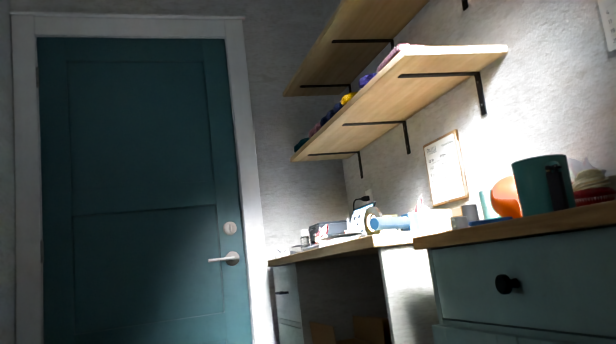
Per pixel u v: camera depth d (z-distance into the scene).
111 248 2.508
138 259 2.525
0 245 2.172
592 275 0.776
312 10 2.996
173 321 2.490
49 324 2.373
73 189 2.524
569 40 1.316
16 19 2.593
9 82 2.487
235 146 2.735
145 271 2.521
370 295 2.173
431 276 1.208
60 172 2.512
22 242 2.397
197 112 2.738
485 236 0.963
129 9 2.751
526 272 0.907
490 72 1.607
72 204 2.495
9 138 2.415
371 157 2.473
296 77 2.486
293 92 2.688
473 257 1.048
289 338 2.292
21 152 2.473
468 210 1.411
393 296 1.306
